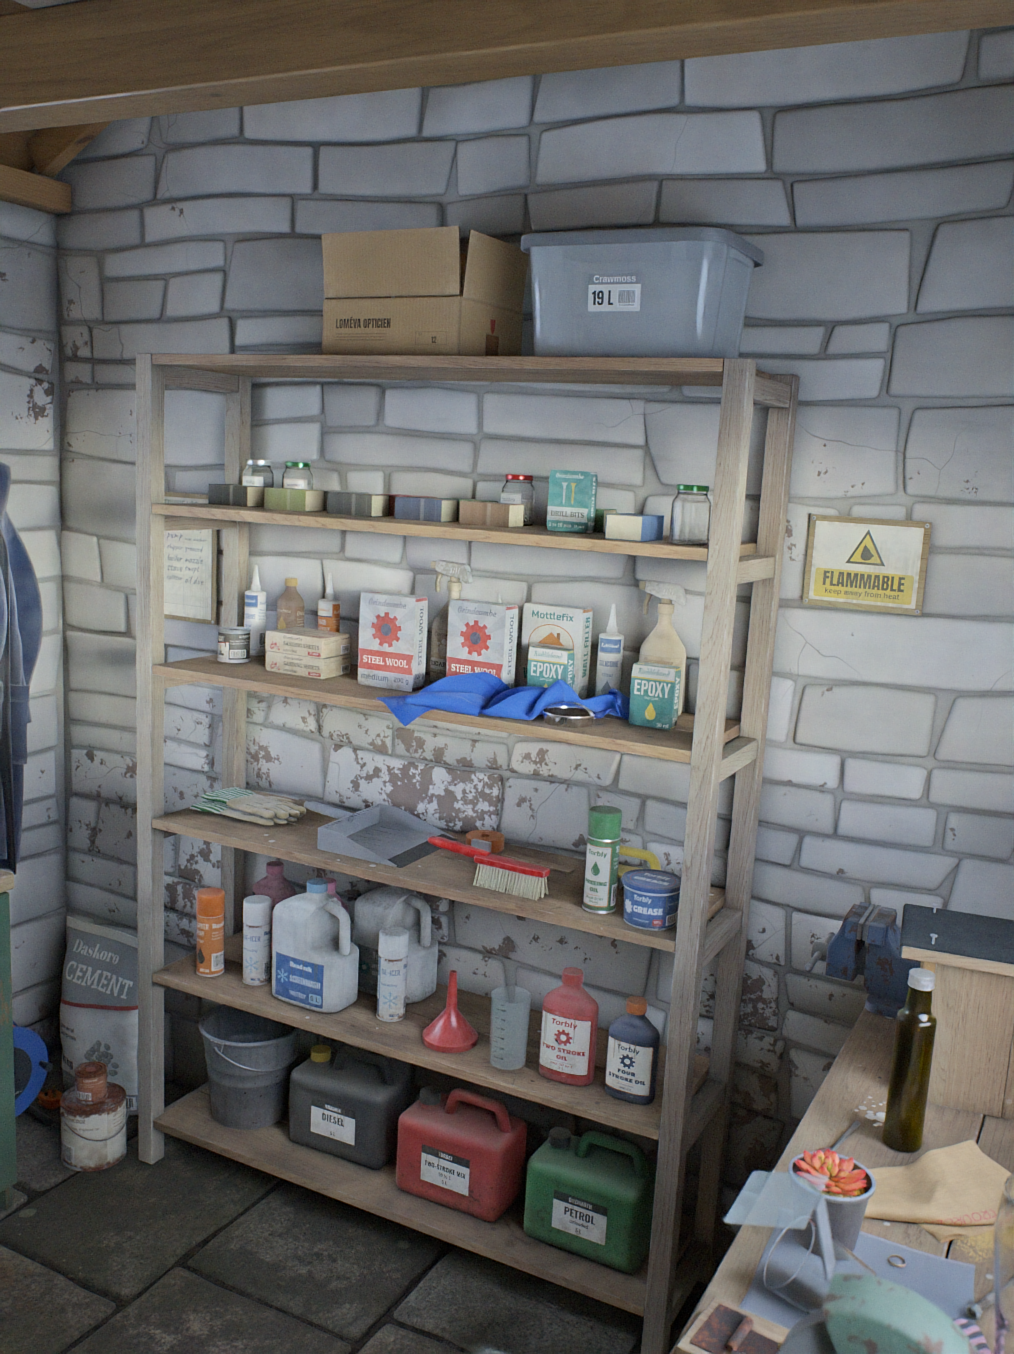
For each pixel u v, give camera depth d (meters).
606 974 2.708
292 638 2.703
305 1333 2.435
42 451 3.222
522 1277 2.636
